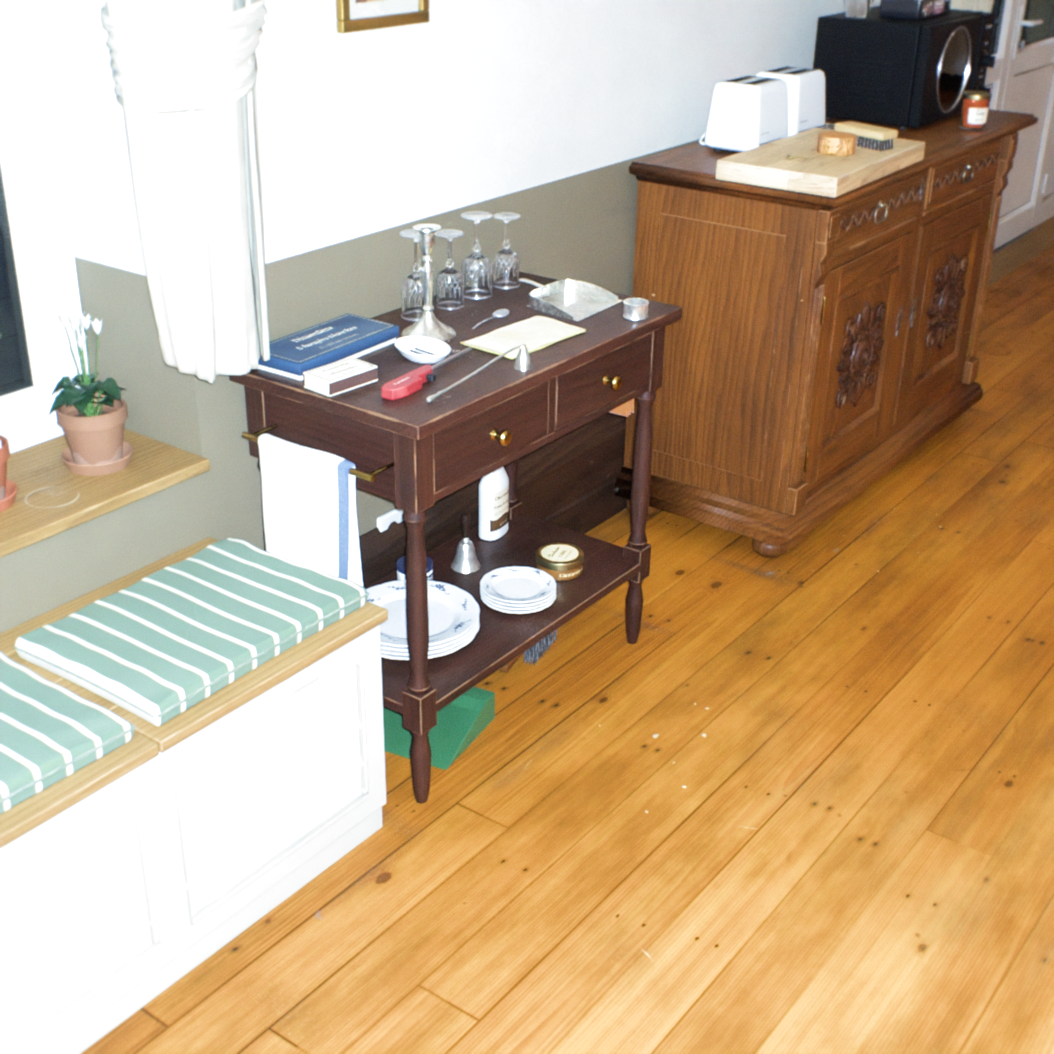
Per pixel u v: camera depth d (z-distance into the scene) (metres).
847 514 3.859
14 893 1.902
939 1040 2.163
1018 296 5.762
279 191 2.522
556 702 2.995
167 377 2.527
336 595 2.336
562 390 2.648
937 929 2.385
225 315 2.247
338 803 2.454
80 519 2.330
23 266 2.477
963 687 3.073
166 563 2.516
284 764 2.301
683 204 3.398
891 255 3.624
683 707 2.985
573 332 2.704
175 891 2.169
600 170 3.342
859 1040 2.160
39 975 1.983
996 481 4.075
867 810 2.676
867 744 2.873
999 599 3.435
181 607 2.290
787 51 3.939
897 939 2.361
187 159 2.105
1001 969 2.302
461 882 2.474
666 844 2.576
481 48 2.865
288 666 2.210
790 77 3.562
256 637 2.209
